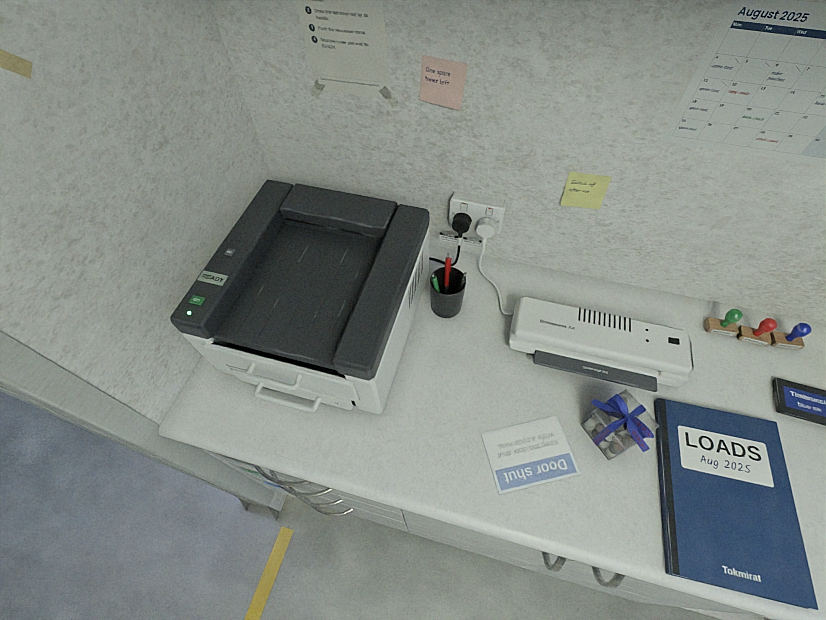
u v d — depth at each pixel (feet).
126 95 1.949
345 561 4.714
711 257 2.807
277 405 2.715
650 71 2.003
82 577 4.635
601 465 2.495
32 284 1.727
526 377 2.810
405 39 2.185
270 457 2.535
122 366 2.271
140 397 2.447
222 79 2.531
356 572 4.655
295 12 2.219
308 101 2.650
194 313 2.271
